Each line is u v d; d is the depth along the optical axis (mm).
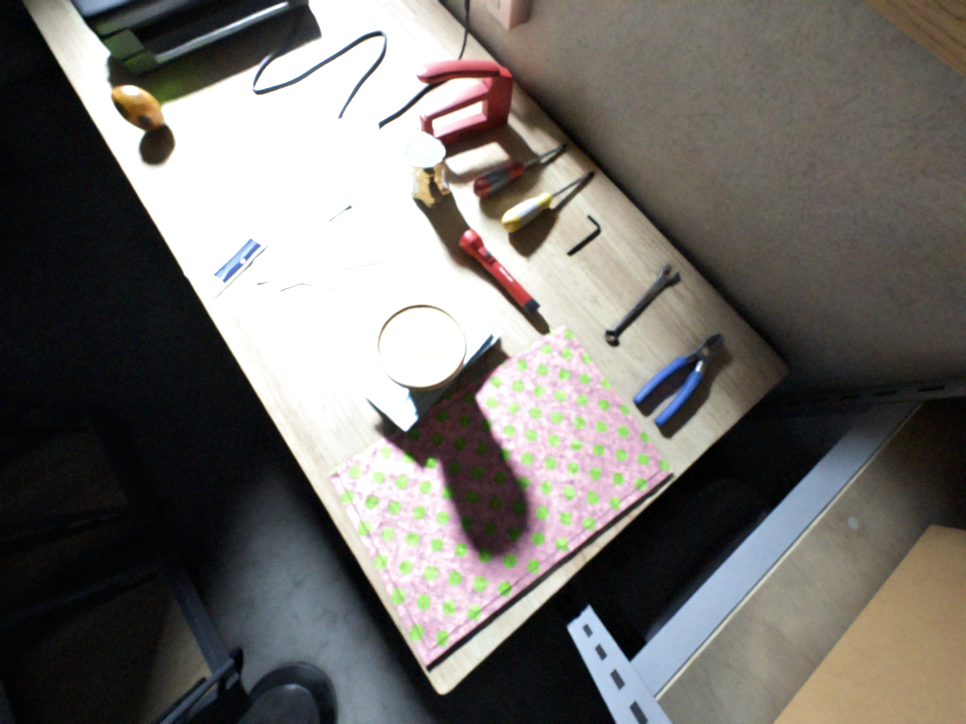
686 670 266
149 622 964
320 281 458
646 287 487
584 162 539
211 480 1180
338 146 514
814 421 498
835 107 294
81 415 1081
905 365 364
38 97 1553
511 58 566
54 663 928
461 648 360
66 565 967
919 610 261
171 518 1143
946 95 245
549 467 409
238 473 1191
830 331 406
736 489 500
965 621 239
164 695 924
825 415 478
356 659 1071
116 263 1367
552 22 467
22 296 1309
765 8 294
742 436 650
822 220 349
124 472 1040
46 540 847
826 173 325
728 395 452
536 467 408
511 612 371
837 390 442
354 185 501
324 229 479
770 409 514
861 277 350
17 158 1464
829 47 277
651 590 462
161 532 1130
